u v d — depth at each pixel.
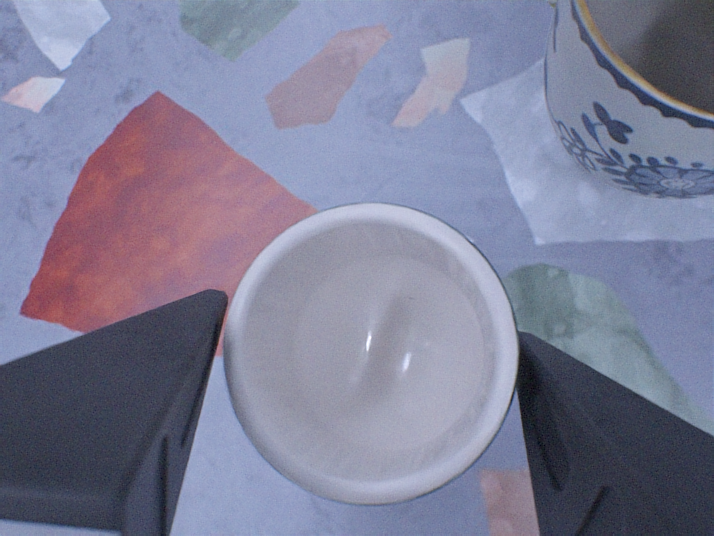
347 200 0.179
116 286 0.187
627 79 0.101
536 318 0.164
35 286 0.191
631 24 0.162
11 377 0.072
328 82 0.186
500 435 0.161
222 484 0.171
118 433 0.064
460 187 0.174
